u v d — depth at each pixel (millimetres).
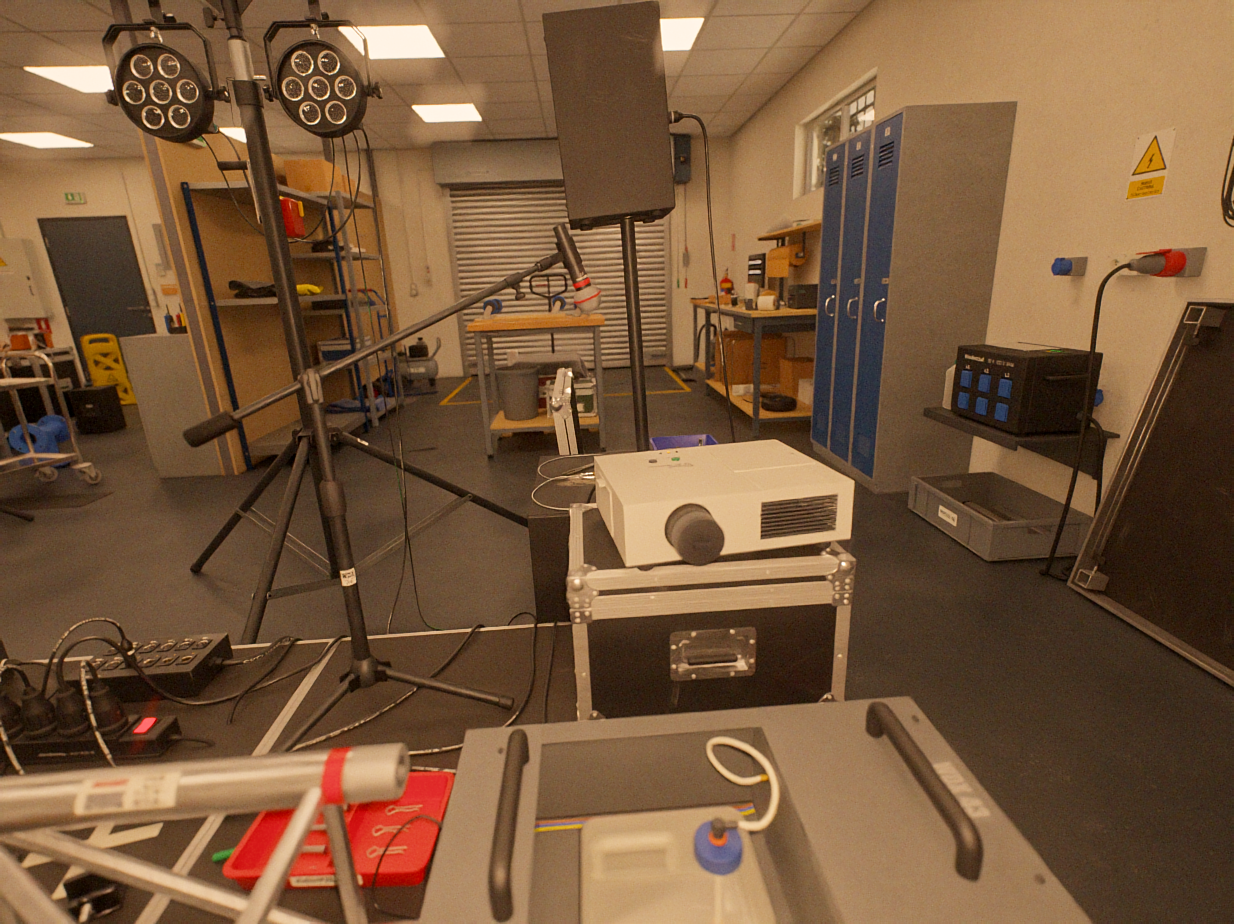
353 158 7316
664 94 1288
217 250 3996
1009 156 2751
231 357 4079
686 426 4832
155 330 7738
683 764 844
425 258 7679
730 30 4229
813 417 3941
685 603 962
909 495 2947
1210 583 1790
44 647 2123
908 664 1815
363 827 868
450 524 3049
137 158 7189
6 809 579
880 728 760
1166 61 2025
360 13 3721
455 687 1085
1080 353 2220
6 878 514
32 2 3440
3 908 632
